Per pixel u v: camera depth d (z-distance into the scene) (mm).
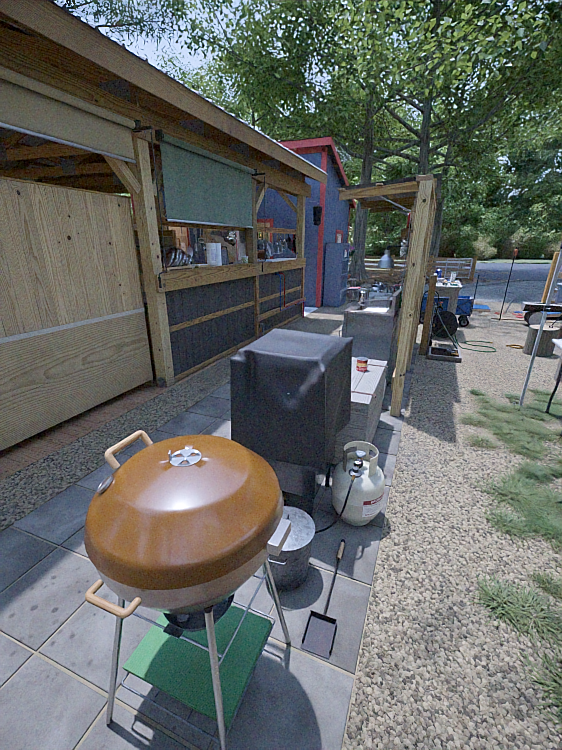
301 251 7581
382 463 2725
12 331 2672
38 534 2061
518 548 1989
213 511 897
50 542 2017
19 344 2729
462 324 7133
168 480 953
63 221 2913
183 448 1089
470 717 1290
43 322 2873
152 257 3610
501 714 1299
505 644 1513
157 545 844
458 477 2579
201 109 3473
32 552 1944
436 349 5386
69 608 1651
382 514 2217
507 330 6880
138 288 3741
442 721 1281
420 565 1880
